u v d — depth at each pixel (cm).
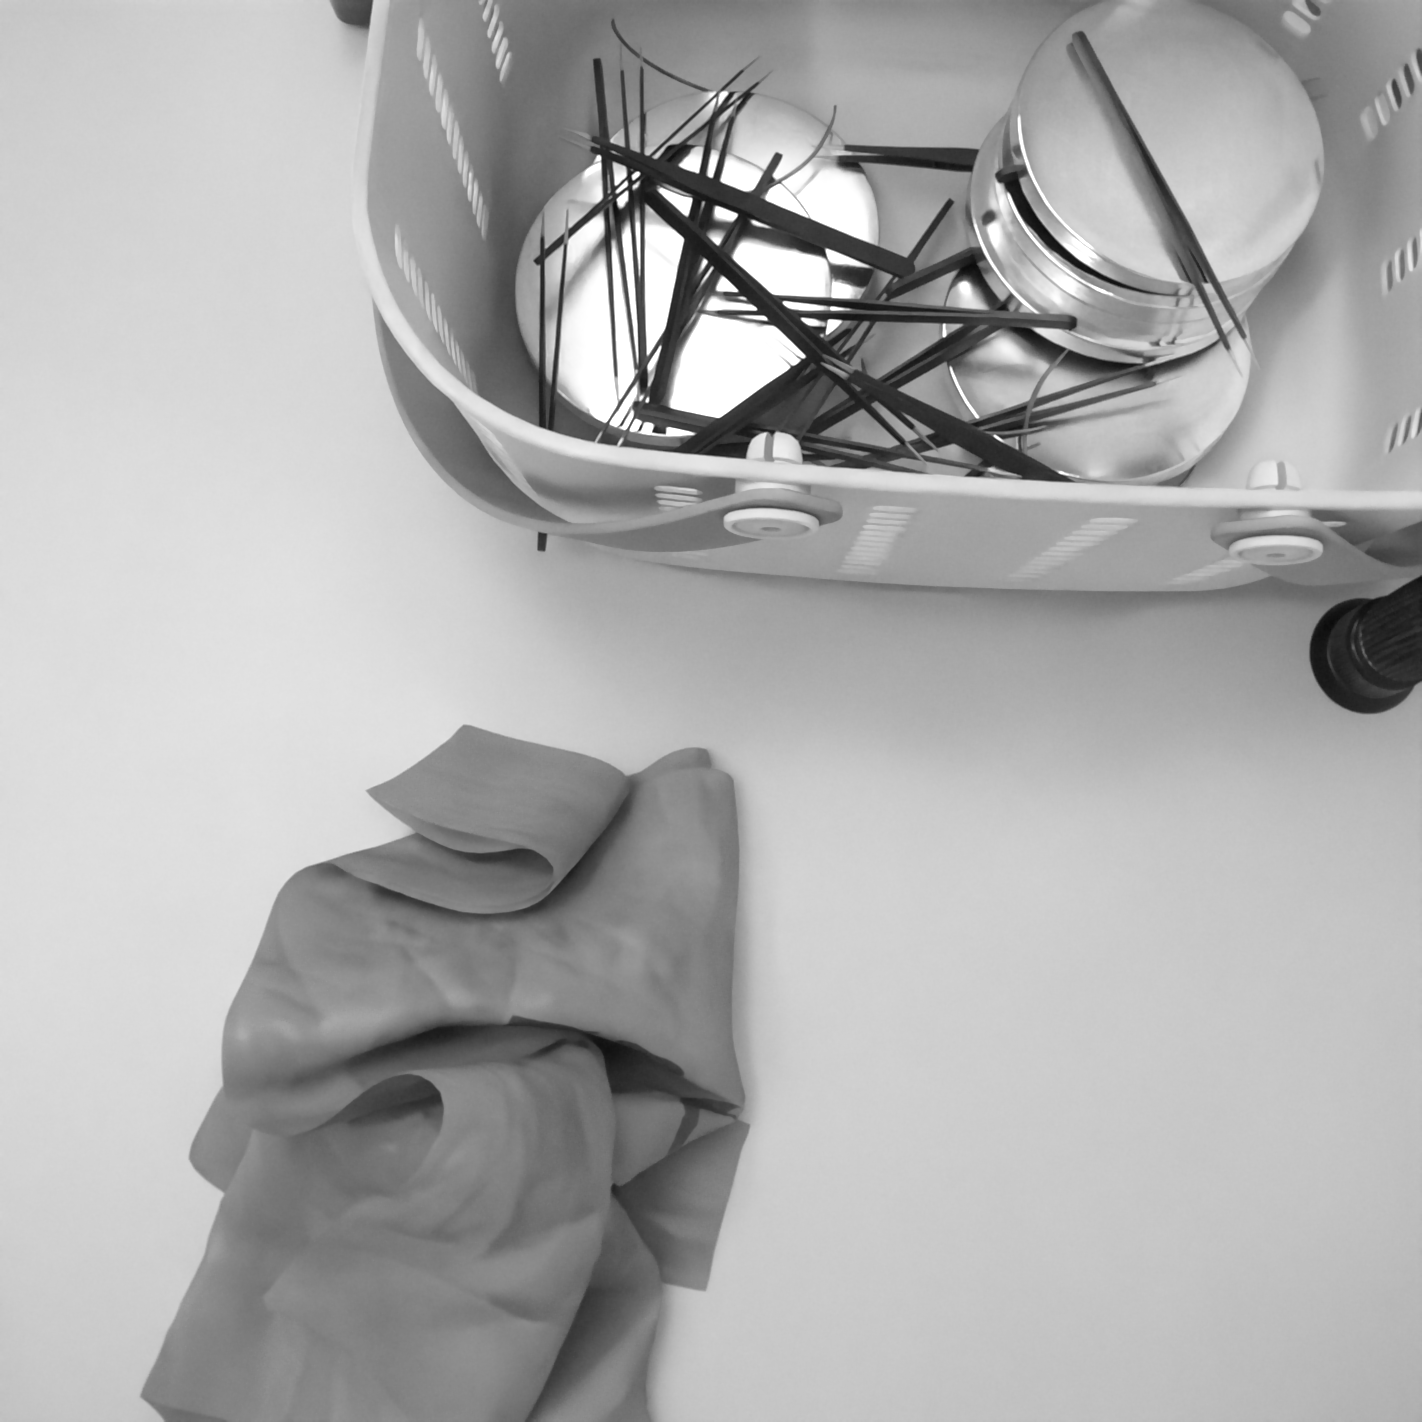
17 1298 52.6
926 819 56.6
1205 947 55.4
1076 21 57.0
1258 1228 53.1
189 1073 54.6
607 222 58.3
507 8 56.1
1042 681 57.7
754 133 61.0
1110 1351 52.2
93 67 63.8
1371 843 56.2
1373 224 57.4
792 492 37.9
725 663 58.0
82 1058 54.7
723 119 61.1
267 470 59.7
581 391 57.4
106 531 59.2
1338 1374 51.8
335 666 58.0
